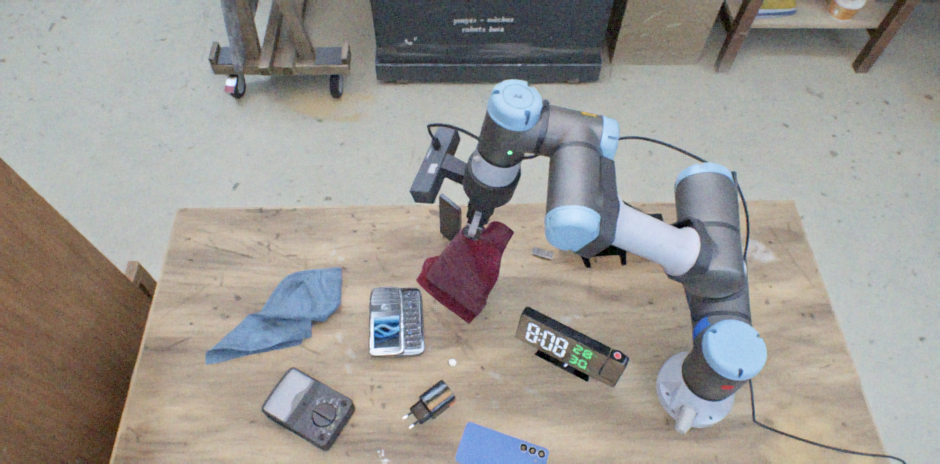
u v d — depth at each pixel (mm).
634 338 1145
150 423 1044
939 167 2282
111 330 1307
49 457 1109
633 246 733
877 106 2437
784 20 2388
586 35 2264
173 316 1146
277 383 1048
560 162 722
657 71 2511
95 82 2408
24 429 1052
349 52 2294
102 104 2349
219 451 1023
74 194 2131
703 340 941
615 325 1157
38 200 1107
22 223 1066
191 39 2547
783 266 1232
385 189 2172
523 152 783
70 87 2391
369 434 1042
